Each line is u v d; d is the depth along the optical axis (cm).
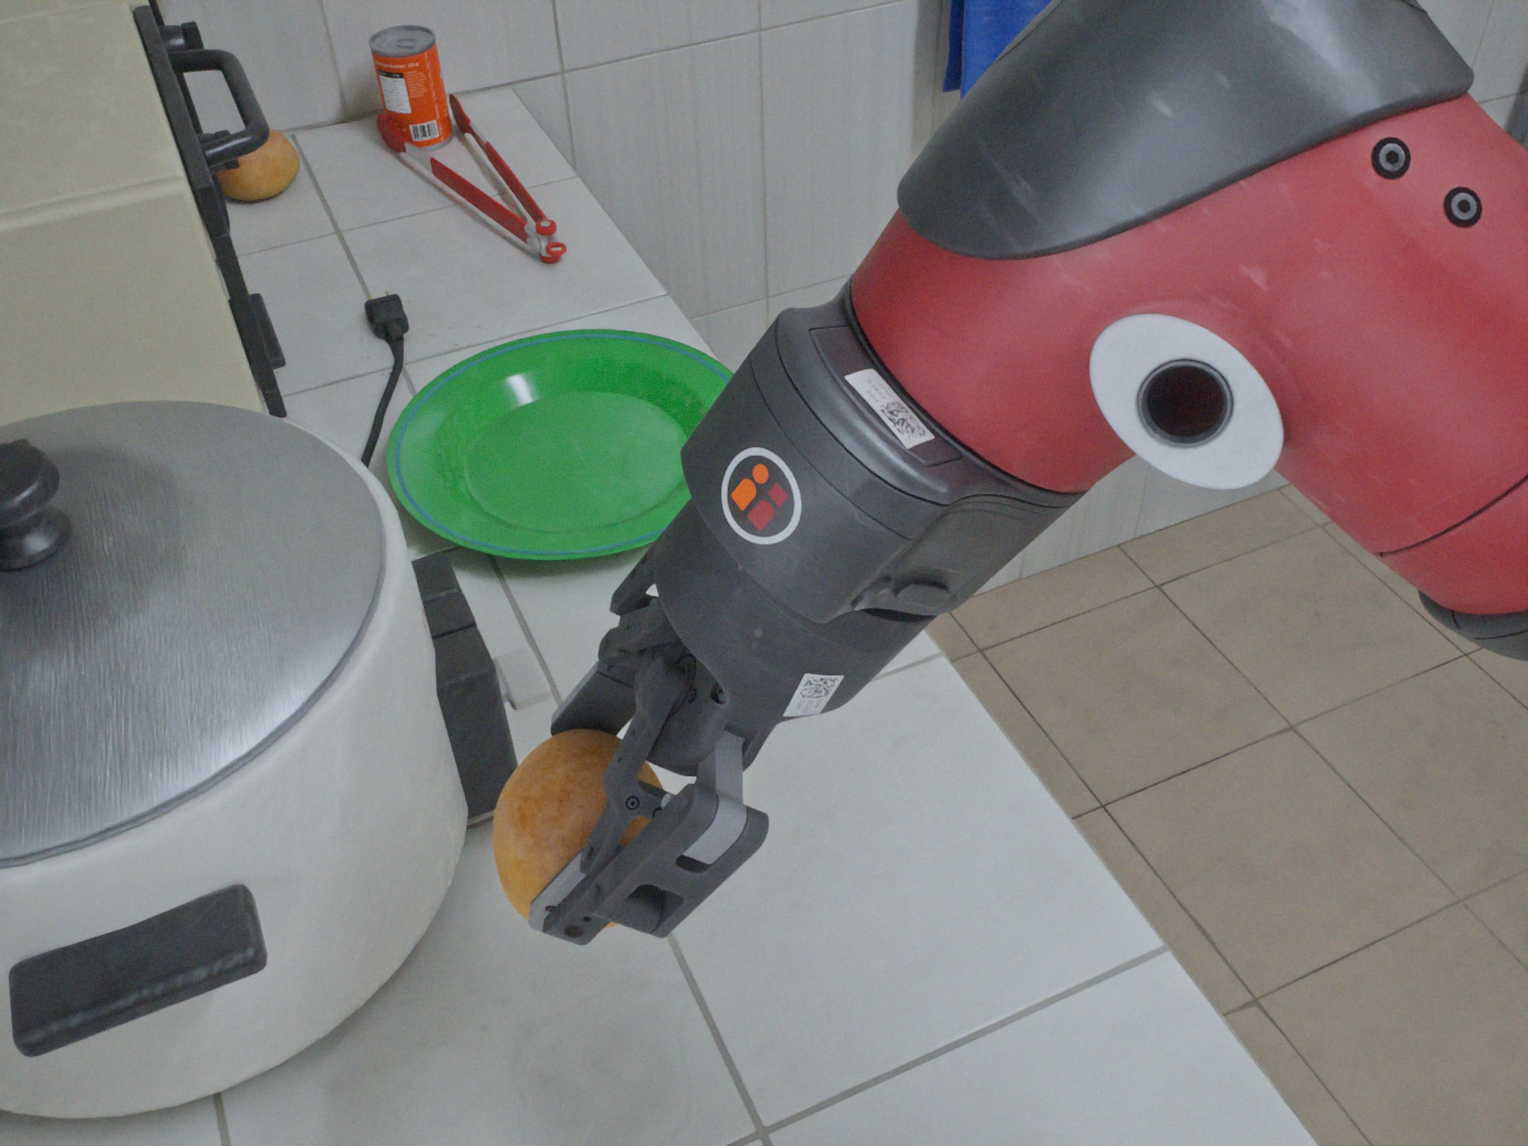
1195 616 203.5
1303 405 30.3
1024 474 33.8
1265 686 193.5
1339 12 27.7
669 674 41.6
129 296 75.8
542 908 44.5
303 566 53.3
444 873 61.7
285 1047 56.4
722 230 149.2
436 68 117.0
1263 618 202.8
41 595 50.2
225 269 77.4
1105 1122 57.4
